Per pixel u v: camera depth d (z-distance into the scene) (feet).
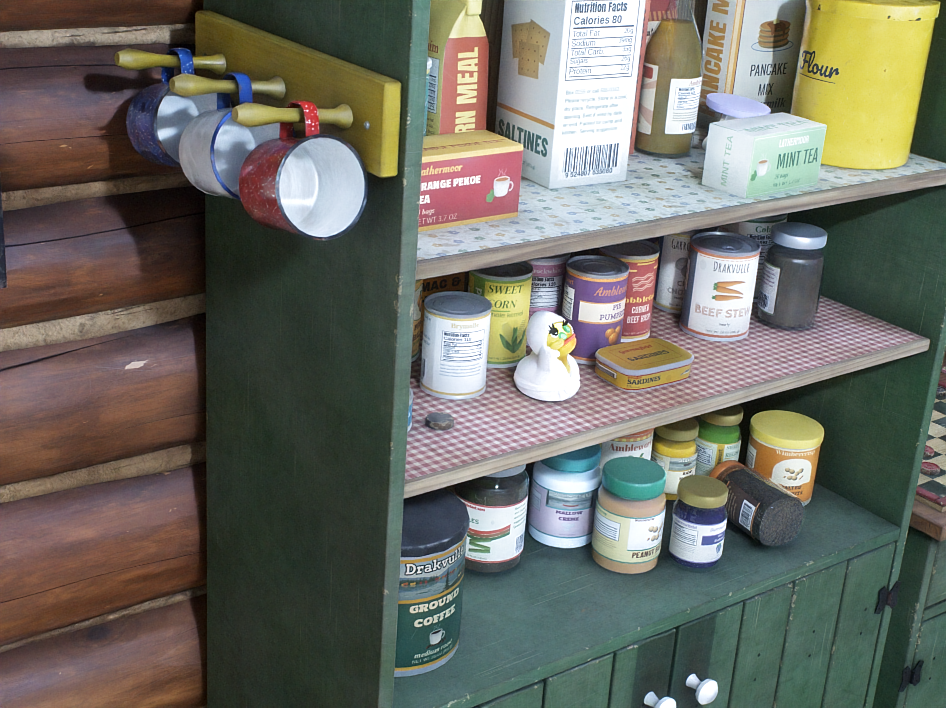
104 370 5.293
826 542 6.219
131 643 5.833
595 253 5.992
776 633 6.086
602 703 5.524
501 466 4.796
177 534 5.709
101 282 5.114
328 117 4.108
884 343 5.993
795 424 6.499
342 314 4.513
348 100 4.143
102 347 5.303
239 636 5.593
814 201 5.298
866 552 6.314
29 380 5.139
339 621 4.899
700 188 5.262
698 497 5.791
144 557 5.644
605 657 5.440
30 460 5.233
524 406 5.170
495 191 4.691
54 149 4.834
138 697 5.844
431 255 4.358
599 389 5.356
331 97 4.215
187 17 5.079
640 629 5.504
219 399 5.356
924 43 5.553
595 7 4.940
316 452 4.816
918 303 6.101
